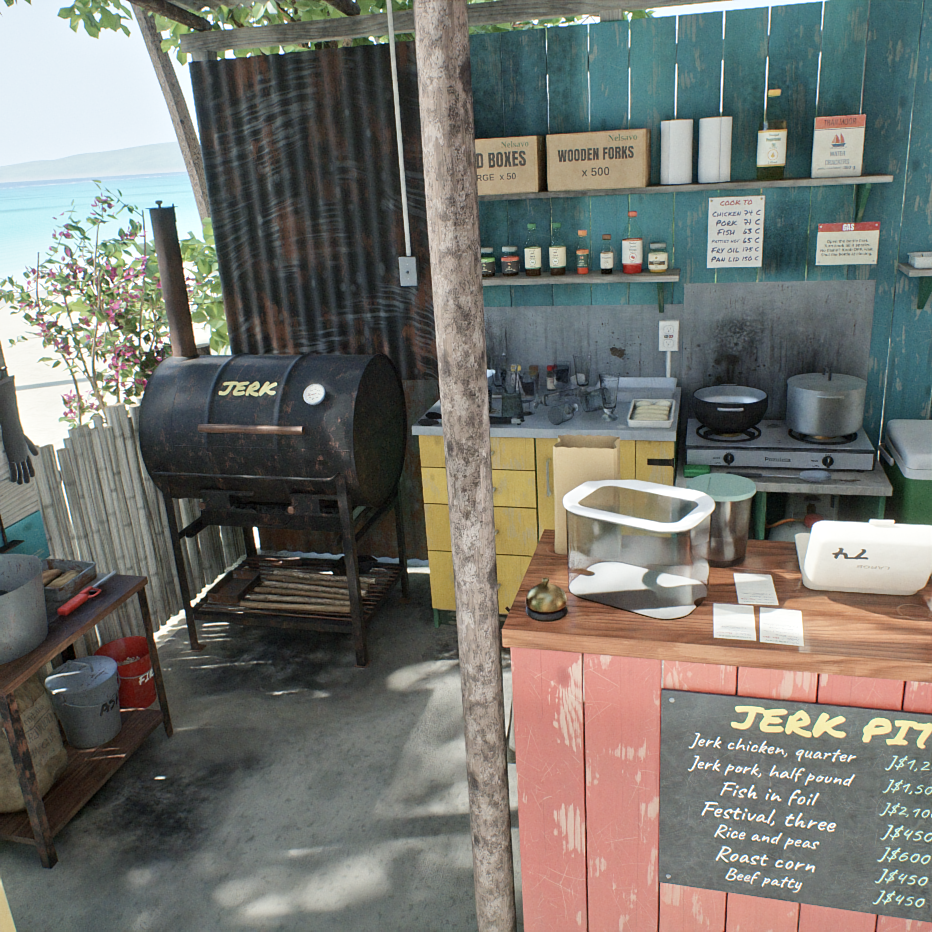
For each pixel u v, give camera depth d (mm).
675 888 1817
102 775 2710
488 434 1637
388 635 3590
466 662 1772
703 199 3351
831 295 3347
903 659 1536
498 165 3303
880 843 1652
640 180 3189
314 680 3310
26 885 2432
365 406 3202
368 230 3734
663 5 3212
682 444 3480
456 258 1503
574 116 3369
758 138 3132
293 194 3755
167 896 2366
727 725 1651
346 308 3878
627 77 3278
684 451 3196
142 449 3288
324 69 3554
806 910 1754
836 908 1724
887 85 3080
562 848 1856
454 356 1560
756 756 1658
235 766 2862
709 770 1693
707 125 3126
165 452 3269
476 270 1527
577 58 3299
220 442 3197
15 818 2550
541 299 3633
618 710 1710
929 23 2990
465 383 1575
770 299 3406
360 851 2479
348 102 3566
